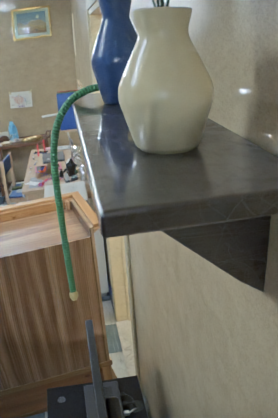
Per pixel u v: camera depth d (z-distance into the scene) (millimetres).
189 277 732
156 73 336
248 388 493
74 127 3275
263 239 393
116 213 265
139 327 1614
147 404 1706
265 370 435
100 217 265
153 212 269
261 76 364
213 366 641
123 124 507
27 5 4752
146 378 1608
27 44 4952
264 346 434
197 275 677
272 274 398
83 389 1721
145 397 1748
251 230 386
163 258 949
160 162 352
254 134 399
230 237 384
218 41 451
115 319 2980
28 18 4814
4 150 5441
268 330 420
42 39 4964
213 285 597
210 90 355
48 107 5331
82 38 3004
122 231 270
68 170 3634
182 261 770
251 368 477
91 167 352
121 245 2708
